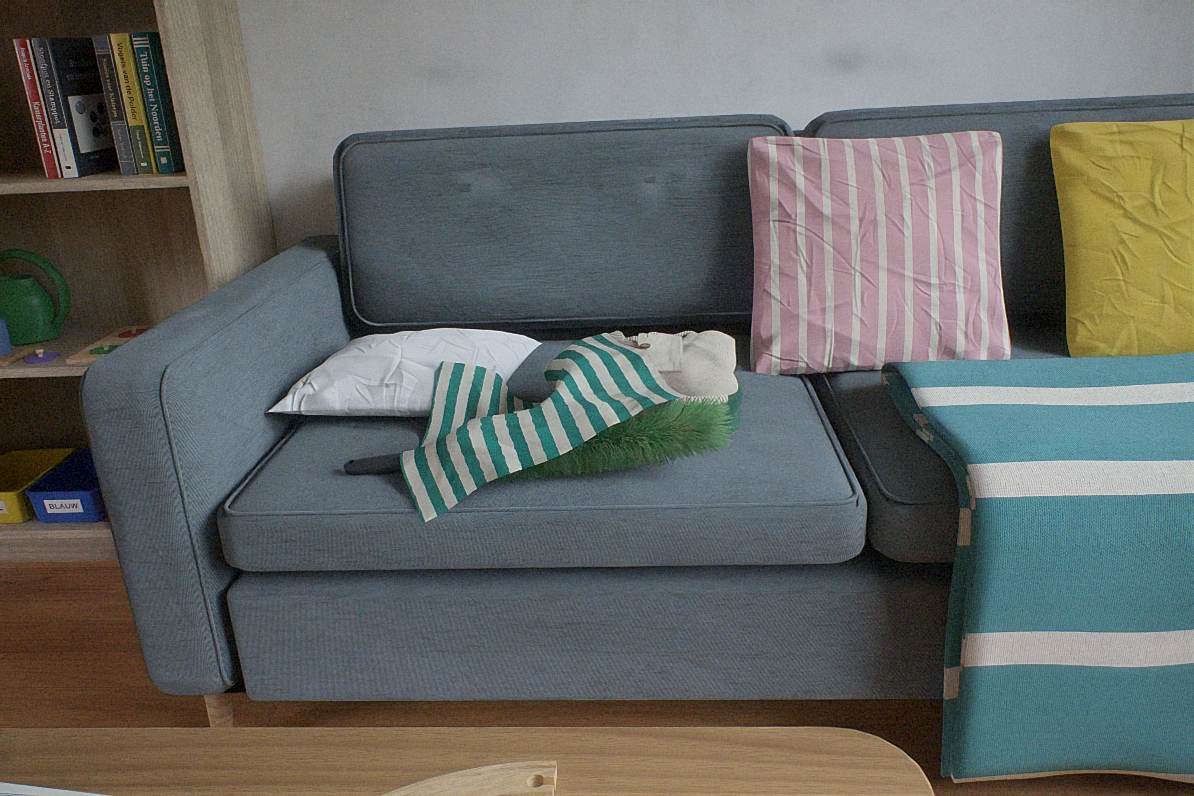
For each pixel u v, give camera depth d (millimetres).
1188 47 1748
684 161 1605
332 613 1229
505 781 659
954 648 1152
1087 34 1750
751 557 1150
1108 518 1049
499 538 1160
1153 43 1749
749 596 1185
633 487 1172
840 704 1414
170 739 735
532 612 1211
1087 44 1755
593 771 680
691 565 1172
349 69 1846
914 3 1748
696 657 1221
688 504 1145
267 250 1926
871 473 1206
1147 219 1461
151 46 1619
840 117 1610
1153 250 1456
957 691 1173
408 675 1257
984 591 1074
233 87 1787
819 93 1812
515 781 658
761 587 1183
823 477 1176
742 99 1824
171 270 1998
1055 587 1073
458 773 668
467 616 1219
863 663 1210
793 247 1505
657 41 1796
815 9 1761
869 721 1376
